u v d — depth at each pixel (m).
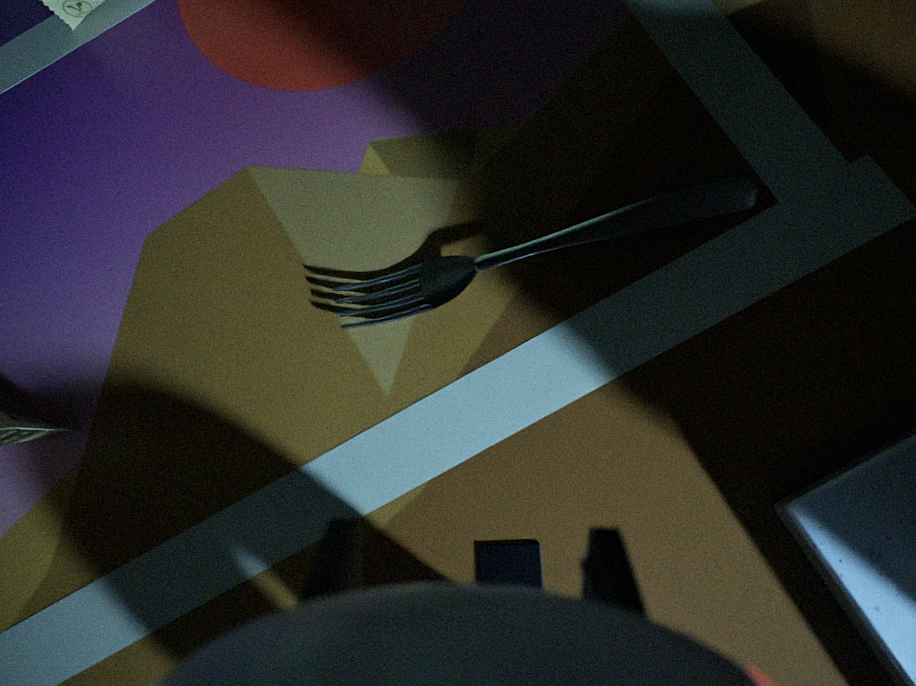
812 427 0.230
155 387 0.287
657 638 0.053
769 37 0.272
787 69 0.267
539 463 0.245
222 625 0.253
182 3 0.343
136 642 0.258
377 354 0.270
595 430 0.244
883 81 0.258
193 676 0.052
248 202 0.303
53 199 0.326
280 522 0.259
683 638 0.056
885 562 0.200
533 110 0.285
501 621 0.051
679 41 0.280
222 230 0.301
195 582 0.260
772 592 0.219
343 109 0.306
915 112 0.252
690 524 0.230
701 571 0.225
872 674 0.208
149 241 0.308
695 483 0.233
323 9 0.324
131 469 0.279
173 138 0.321
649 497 0.234
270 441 0.269
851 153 0.253
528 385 0.254
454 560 0.242
